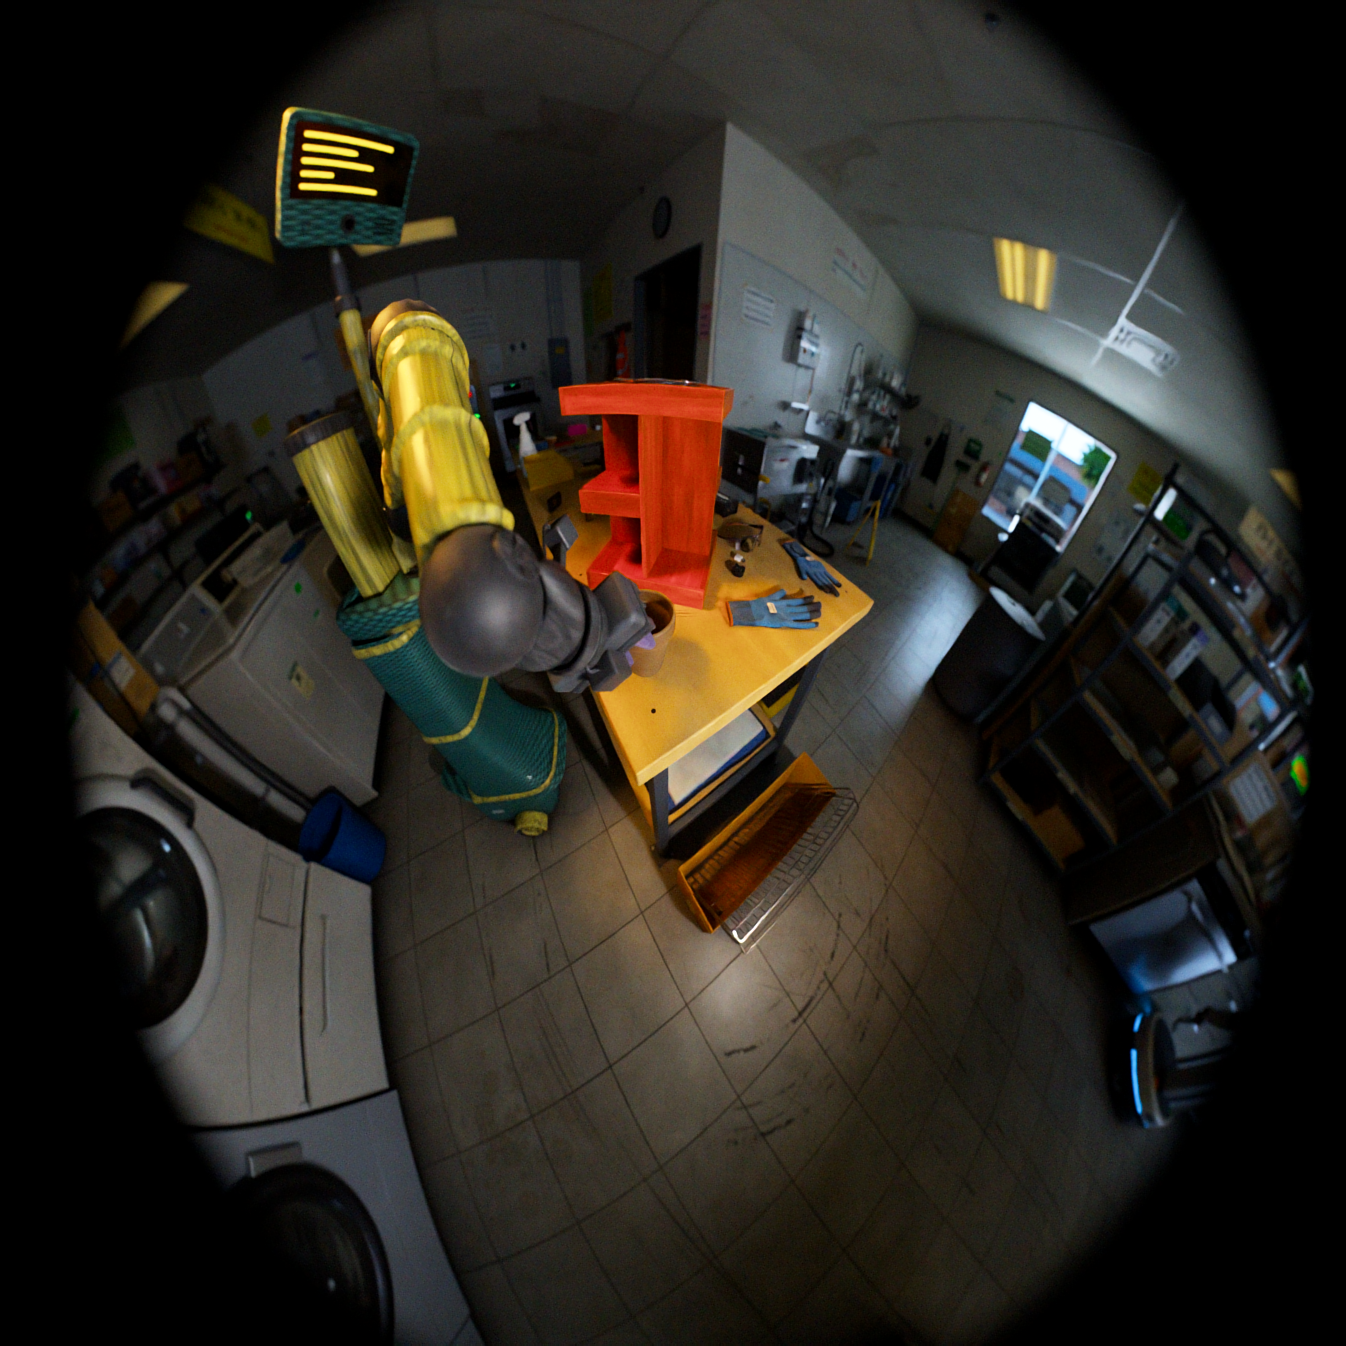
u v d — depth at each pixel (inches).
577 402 15.10
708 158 38.27
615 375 117.26
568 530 9.28
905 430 150.86
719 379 78.24
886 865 41.34
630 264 80.65
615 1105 21.63
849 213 52.00
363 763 36.36
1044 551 89.55
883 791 50.07
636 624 9.35
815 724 59.33
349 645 39.59
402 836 36.23
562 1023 26.69
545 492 41.31
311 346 50.82
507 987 27.89
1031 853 38.87
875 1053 24.58
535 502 38.51
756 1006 29.90
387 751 44.86
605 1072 23.91
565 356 140.41
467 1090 18.69
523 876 37.39
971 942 31.36
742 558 29.73
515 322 114.38
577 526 33.07
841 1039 26.43
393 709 51.14
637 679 19.01
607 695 18.02
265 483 60.00
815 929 35.95
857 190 40.94
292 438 7.58
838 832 45.27
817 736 57.49
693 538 25.80
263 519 64.77
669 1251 11.03
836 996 30.02
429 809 40.27
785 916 37.25
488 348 114.08
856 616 26.34
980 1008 24.68
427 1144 12.70
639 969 32.19
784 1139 19.42
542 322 122.90
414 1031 20.65
